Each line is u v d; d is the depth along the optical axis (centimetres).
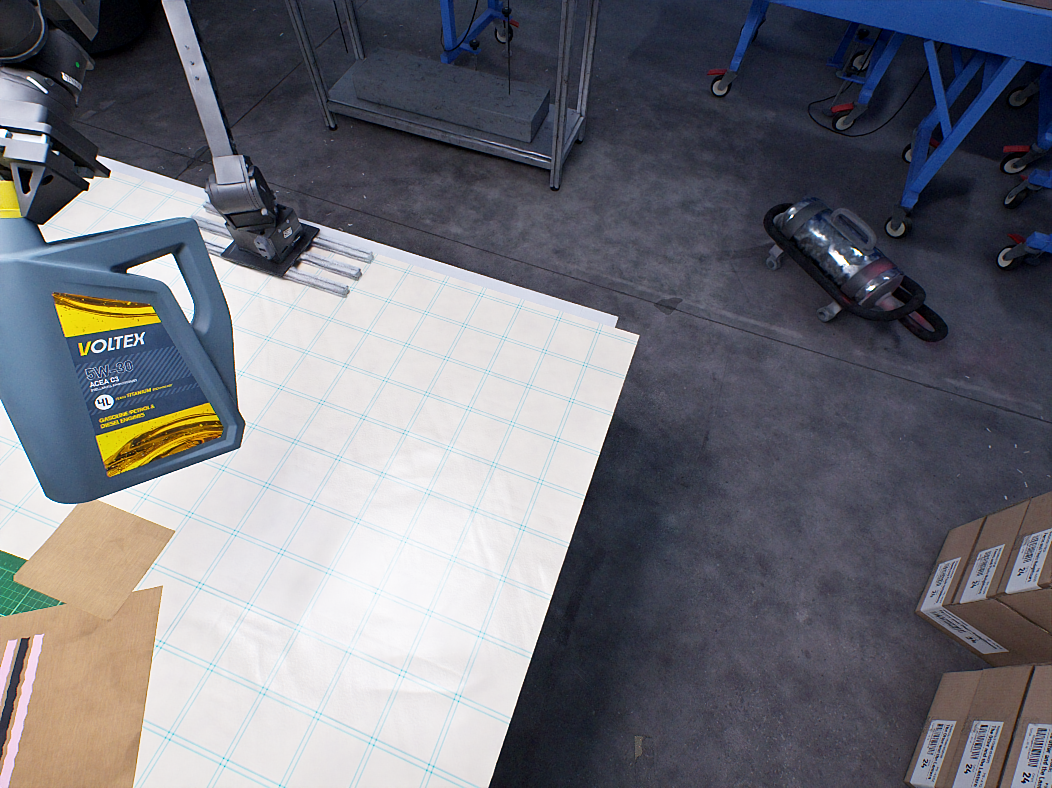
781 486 173.9
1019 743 113.8
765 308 210.2
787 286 216.1
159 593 79.1
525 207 235.1
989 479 177.1
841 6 182.4
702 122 267.6
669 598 156.1
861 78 255.1
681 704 143.1
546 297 108.9
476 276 111.3
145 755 69.8
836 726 141.7
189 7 86.9
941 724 136.5
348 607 78.8
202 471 88.6
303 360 99.7
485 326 104.6
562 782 134.2
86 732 70.8
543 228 229.0
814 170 251.4
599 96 276.3
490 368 99.8
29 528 83.6
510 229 228.3
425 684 74.2
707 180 246.5
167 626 77.2
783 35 308.1
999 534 144.4
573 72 286.2
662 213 235.2
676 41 303.0
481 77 238.7
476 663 75.6
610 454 178.0
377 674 74.7
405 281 109.7
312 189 237.2
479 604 79.4
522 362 100.7
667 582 158.2
